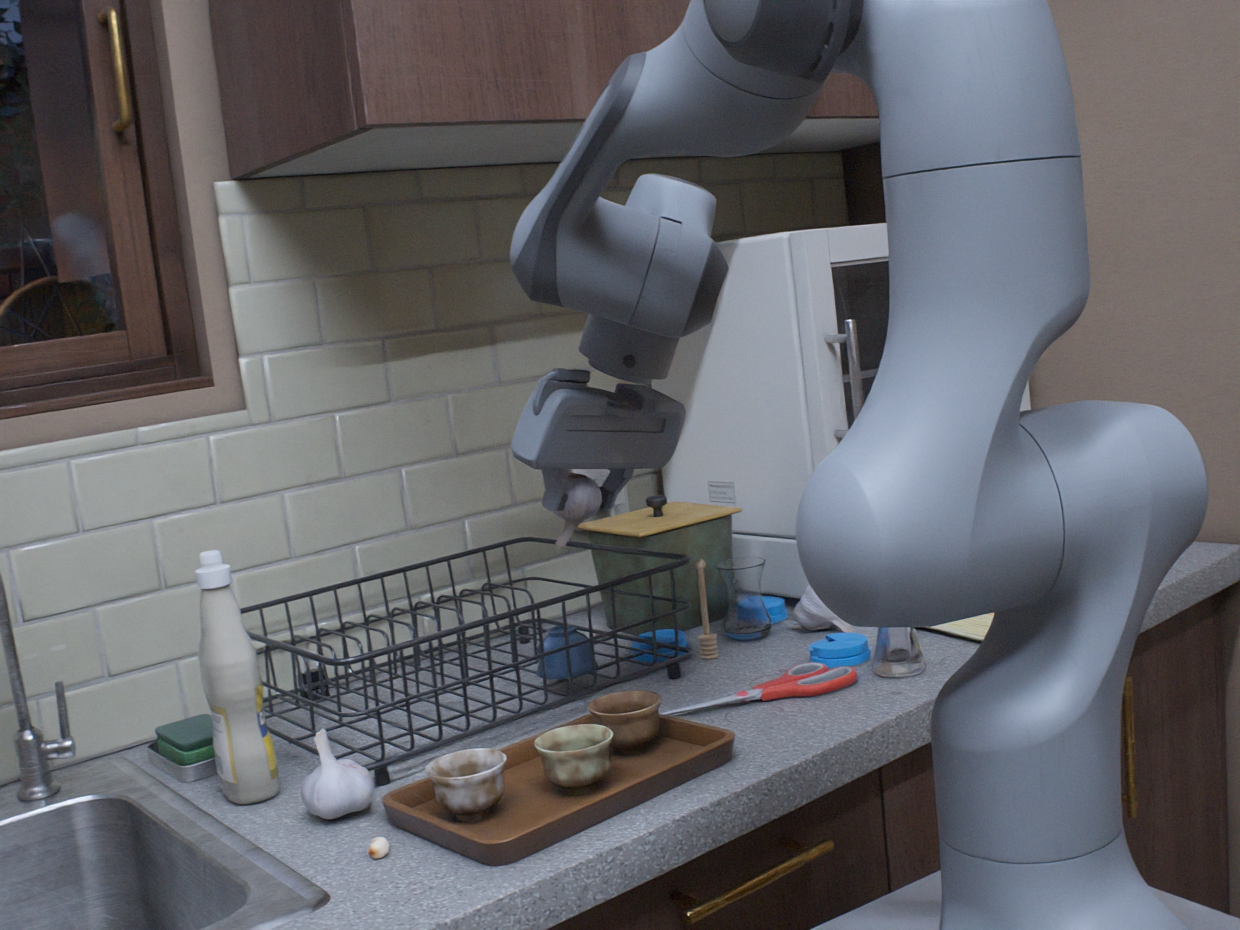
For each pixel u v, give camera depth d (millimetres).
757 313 1563
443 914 893
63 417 1310
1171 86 1595
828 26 711
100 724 1327
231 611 1146
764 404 1581
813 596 1470
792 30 716
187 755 1236
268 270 1436
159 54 1388
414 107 1193
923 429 689
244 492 1425
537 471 1672
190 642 1388
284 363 1451
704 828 1033
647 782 1050
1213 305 1605
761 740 1162
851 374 1486
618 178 1745
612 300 1091
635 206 1174
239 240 1414
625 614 1577
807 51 725
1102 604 720
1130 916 720
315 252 1471
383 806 1110
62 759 1302
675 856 1015
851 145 1953
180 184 1397
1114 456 717
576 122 1334
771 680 1292
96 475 1321
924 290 699
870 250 1560
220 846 1051
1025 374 686
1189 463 734
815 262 1499
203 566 1147
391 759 1157
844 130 1720
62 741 1220
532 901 929
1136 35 1618
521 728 1277
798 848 1125
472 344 1608
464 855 986
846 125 1660
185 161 1384
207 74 1396
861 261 1555
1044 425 727
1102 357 1742
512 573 1651
